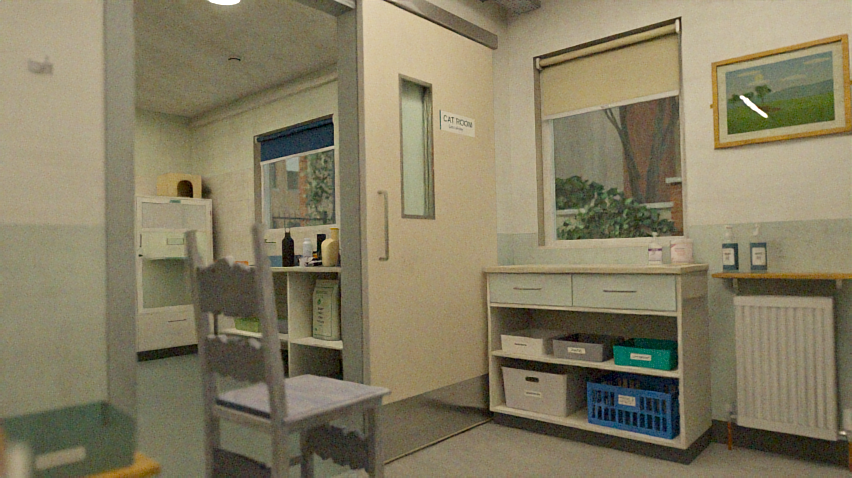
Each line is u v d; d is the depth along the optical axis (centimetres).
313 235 474.7
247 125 543.0
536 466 244.7
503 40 343.2
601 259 307.1
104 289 170.7
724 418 266.3
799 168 246.6
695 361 252.6
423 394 269.8
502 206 336.6
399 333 258.9
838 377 237.1
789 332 240.1
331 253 390.7
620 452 259.0
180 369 476.0
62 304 162.0
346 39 254.8
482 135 313.6
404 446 258.9
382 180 253.7
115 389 171.4
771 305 244.2
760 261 246.9
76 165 165.9
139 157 576.1
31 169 157.3
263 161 532.9
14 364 152.8
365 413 246.2
